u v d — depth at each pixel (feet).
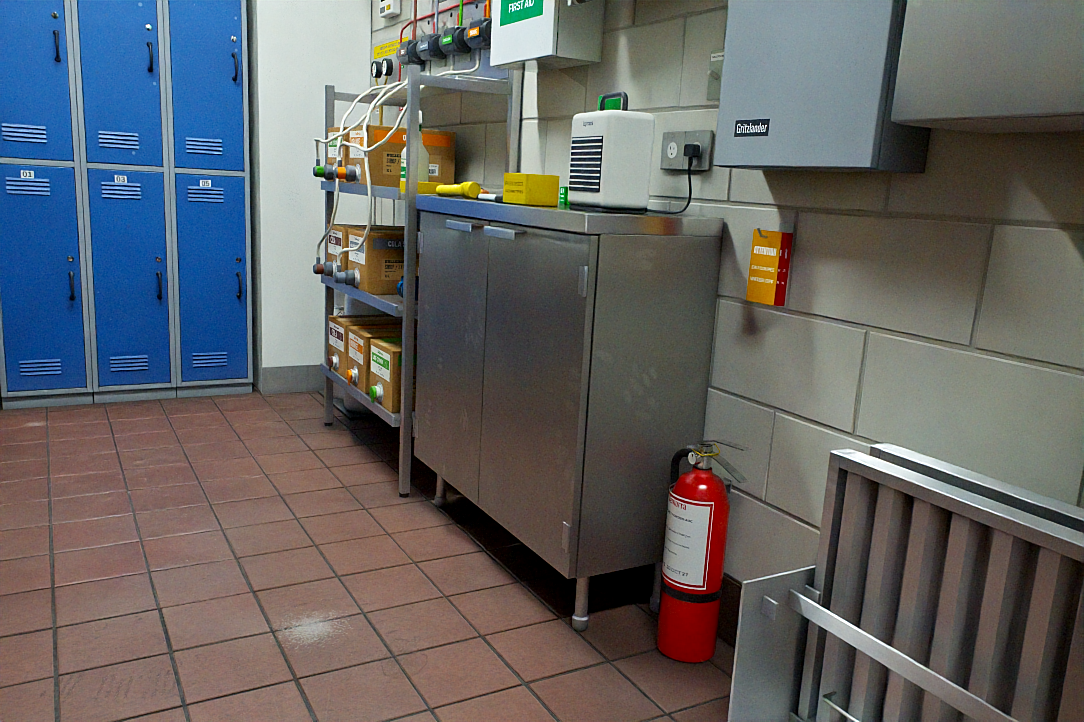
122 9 10.759
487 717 5.290
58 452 9.579
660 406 6.129
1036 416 4.240
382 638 6.140
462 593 6.859
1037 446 4.245
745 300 5.960
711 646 6.045
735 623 6.215
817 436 5.451
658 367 6.048
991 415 4.440
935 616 4.315
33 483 8.649
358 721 5.189
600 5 7.188
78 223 10.993
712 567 5.880
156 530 7.700
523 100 8.512
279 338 12.428
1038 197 4.181
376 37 12.033
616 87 7.135
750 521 6.018
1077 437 4.080
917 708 4.434
